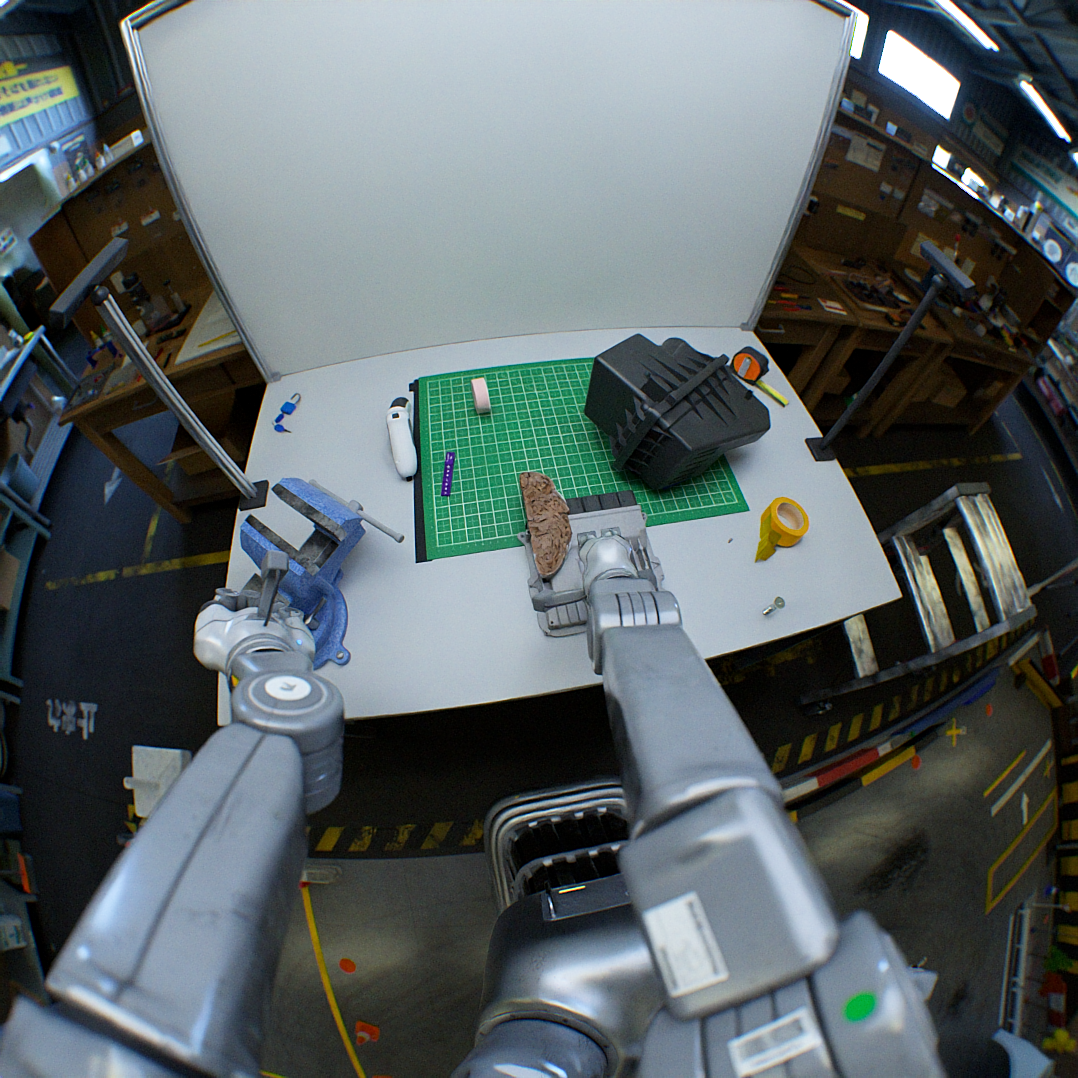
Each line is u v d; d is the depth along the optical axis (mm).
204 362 948
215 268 637
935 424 1993
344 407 876
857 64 1663
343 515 552
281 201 575
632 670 241
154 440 1865
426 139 546
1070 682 1035
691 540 732
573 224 744
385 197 628
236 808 130
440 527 736
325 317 828
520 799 1071
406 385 904
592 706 1322
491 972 330
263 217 589
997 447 1964
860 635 1121
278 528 738
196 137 392
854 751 1204
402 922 985
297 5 240
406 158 570
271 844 122
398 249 731
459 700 608
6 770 915
